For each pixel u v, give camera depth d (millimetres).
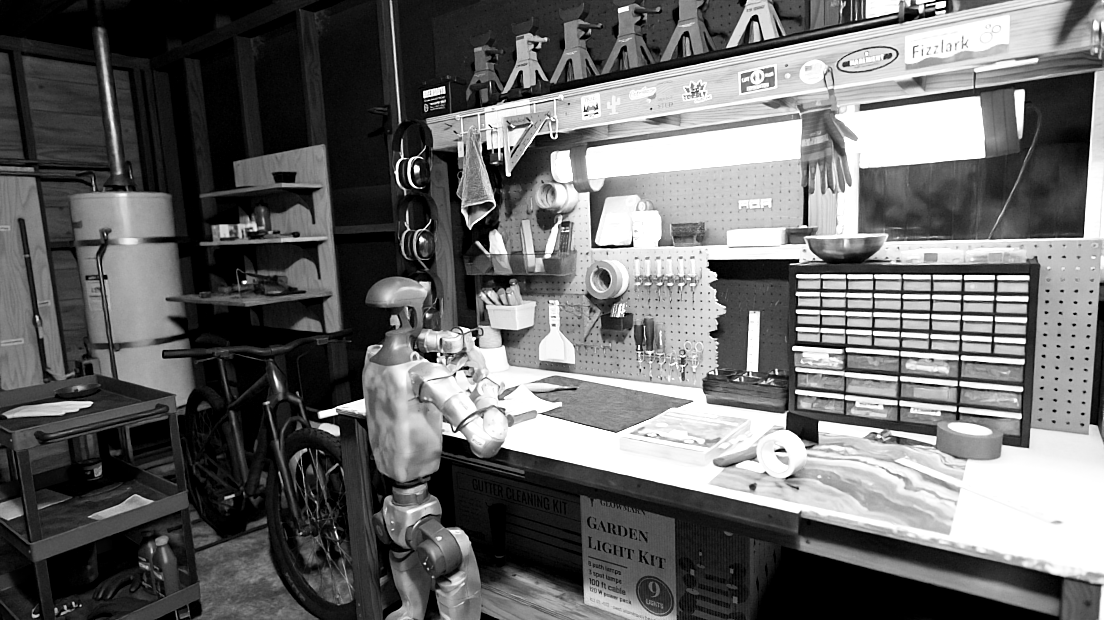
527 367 2409
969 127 1388
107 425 1970
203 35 3691
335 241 3349
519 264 2356
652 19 2052
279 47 3420
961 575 1055
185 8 4019
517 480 2321
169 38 3958
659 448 1426
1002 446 1403
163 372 3718
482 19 2461
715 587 1663
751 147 1669
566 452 1491
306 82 3178
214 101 3887
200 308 4360
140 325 3623
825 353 1586
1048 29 1221
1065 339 1447
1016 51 1253
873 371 1554
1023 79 1477
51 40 3965
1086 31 1189
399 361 1482
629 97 1761
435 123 2211
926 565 1084
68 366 3843
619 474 1356
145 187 4186
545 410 1810
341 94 3168
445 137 2192
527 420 1754
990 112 1348
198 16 3863
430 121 2222
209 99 3918
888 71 1387
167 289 3730
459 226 2682
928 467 1305
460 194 2122
